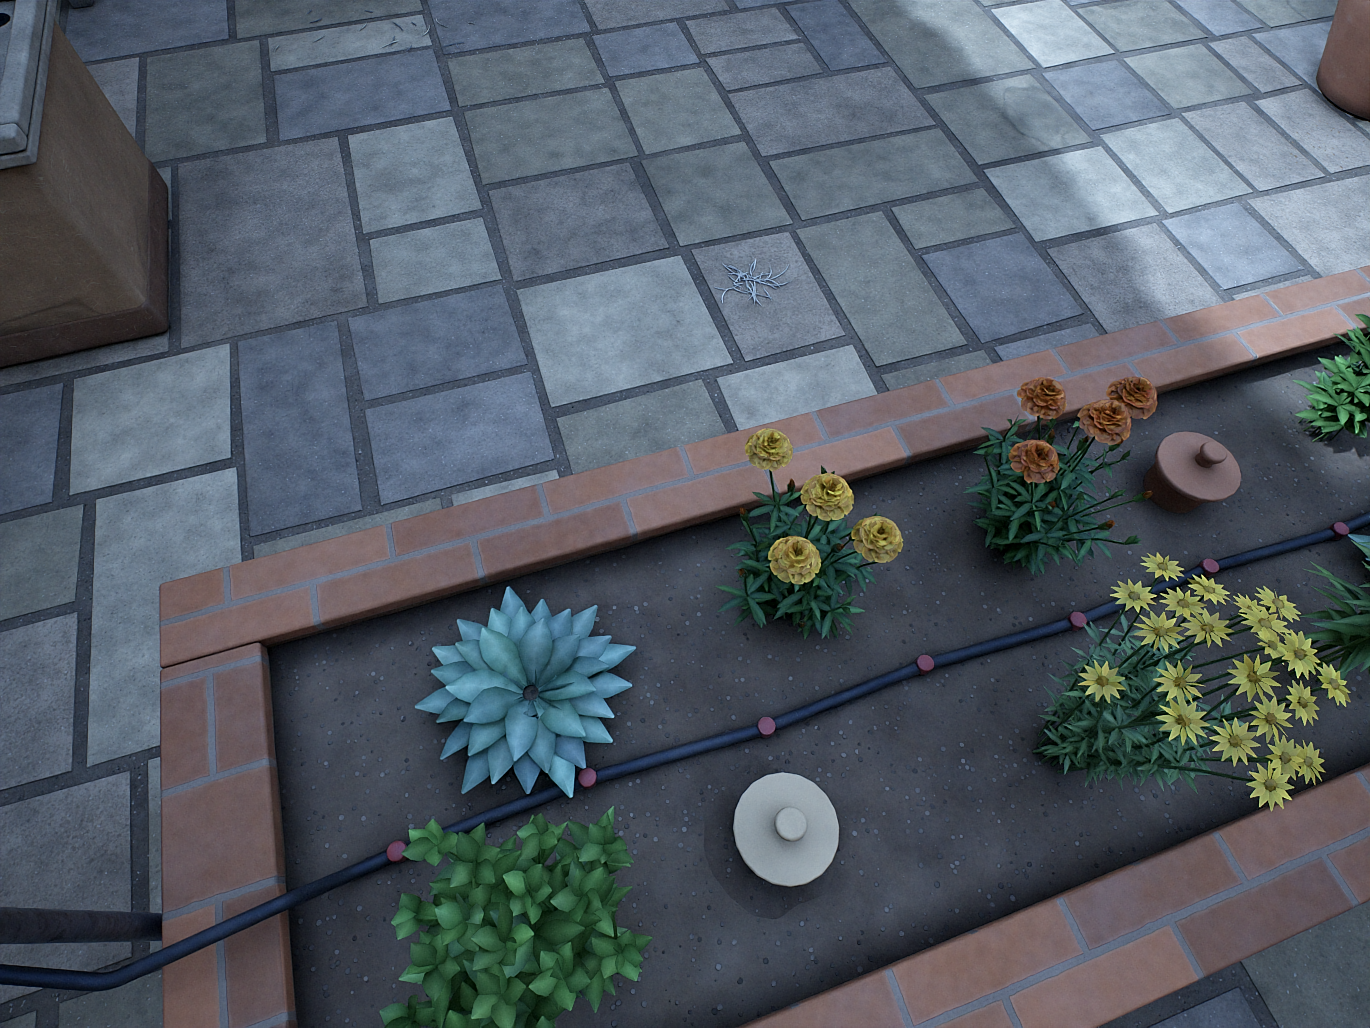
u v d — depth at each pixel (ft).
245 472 5.221
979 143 7.181
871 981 2.446
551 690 2.943
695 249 6.385
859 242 6.476
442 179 6.723
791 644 3.174
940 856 2.792
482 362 5.732
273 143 6.924
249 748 2.744
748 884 2.725
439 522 3.213
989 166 7.041
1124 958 2.495
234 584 3.051
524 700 2.998
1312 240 6.662
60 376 5.577
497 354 5.774
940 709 3.070
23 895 3.926
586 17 8.062
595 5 8.159
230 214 6.441
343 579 3.075
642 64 7.649
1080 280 6.329
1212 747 3.016
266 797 2.666
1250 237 6.652
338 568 3.098
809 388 5.694
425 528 3.198
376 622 3.178
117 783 4.207
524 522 3.224
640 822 2.821
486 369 5.700
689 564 3.343
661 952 2.620
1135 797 2.912
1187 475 3.352
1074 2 8.475
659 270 6.247
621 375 5.704
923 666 3.069
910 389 3.630
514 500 3.275
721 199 6.693
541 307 6.017
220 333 5.802
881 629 3.208
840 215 6.654
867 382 5.738
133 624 4.658
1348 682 3.157
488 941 1.599
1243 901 2.587
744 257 6.349
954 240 6.531
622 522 3.237
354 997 2.532
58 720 4.364
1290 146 7.306
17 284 5.070
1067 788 2.930
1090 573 3.379
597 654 3.013
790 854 2.555
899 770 2.942
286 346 5.755
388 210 6.513
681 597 3.266
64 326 5.432
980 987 2.445
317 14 7.941
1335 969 3.927
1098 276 6.359
